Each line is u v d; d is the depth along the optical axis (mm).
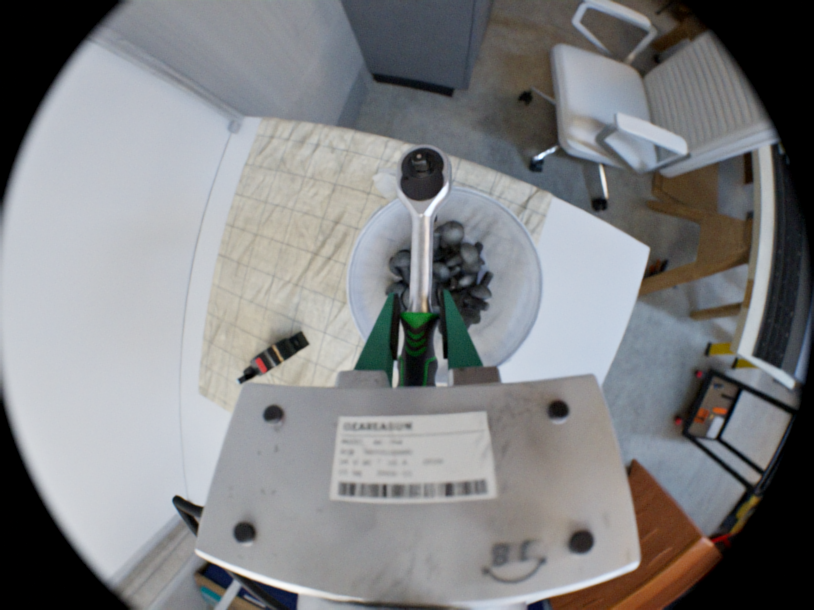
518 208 418
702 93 418
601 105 722
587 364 434
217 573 743
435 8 607
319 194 451
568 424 62
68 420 229
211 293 498
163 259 414
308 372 491
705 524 1231
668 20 815
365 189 442
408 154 144
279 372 498
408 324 136
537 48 1065
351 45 854
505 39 1080
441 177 139
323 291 469
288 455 65
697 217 736
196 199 446
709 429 1048
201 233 487
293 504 55
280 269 474
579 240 413
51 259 186
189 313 512
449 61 888
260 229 470
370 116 1222
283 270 473
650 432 1235
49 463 169
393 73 1077
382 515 53
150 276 393
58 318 213
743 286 1034
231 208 472
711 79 355
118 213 285
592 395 67
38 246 159
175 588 517
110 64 152
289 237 465
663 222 1102
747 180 892
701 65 365
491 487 55
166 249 414
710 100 399
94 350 291
